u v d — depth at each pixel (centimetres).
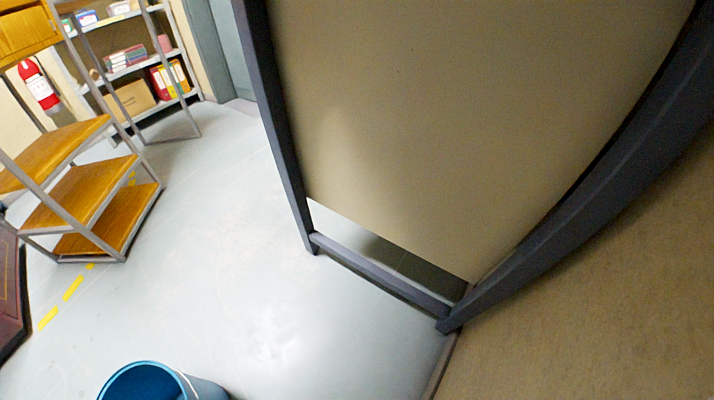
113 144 132.8
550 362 20.4
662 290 11.5
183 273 74.3
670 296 10.5
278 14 28.5
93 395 42.6
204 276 74.3
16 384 34.9
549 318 25.1
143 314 62.6
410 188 38.6
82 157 128.9
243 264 78.5
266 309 68.3
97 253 71.5
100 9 100.2
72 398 39.9
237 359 57.6
